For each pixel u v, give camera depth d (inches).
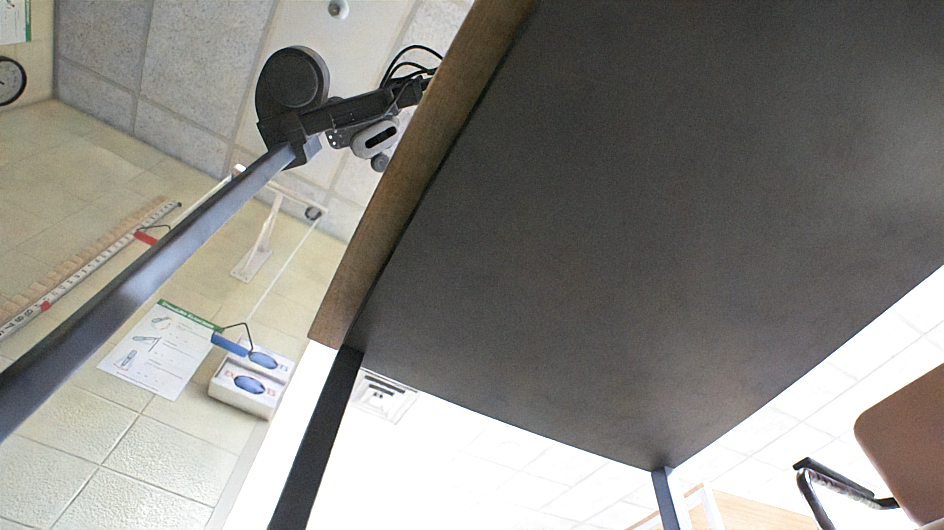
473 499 167.63
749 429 139.23
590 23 14.06
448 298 20.61
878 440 34.08
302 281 87.23
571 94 15.41
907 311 109.37
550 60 14.80
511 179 17.29
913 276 19.02
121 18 76.33
